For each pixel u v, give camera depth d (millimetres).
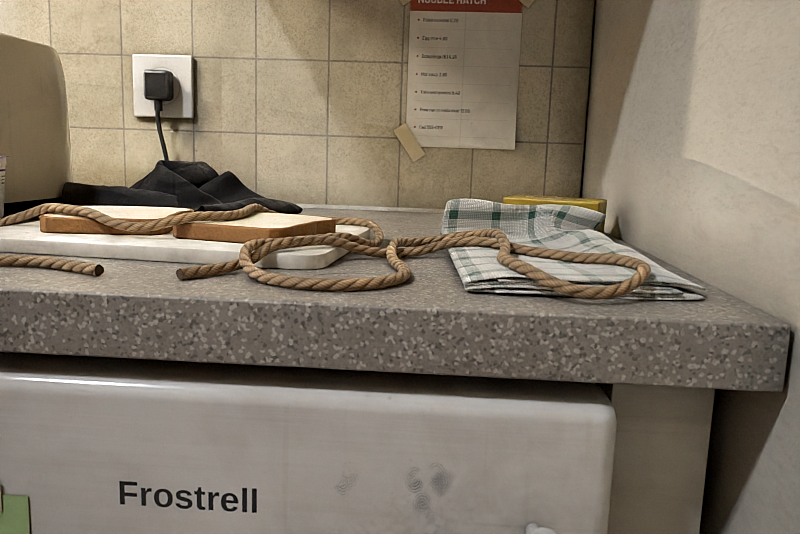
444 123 960
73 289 405
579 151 955
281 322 394
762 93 431
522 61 941
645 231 662
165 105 972
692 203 542
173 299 396
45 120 790
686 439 444
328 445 406
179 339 400
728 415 460
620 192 760
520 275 429
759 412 417
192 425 410
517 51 939
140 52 972
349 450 406
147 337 401
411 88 955
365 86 959
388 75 955
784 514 382
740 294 450
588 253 503
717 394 479
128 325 401
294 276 427
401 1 937
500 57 941
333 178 982
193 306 396
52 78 802
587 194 930
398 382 419
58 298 401
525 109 951
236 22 957
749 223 441
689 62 562
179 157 992
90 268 443
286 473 411
